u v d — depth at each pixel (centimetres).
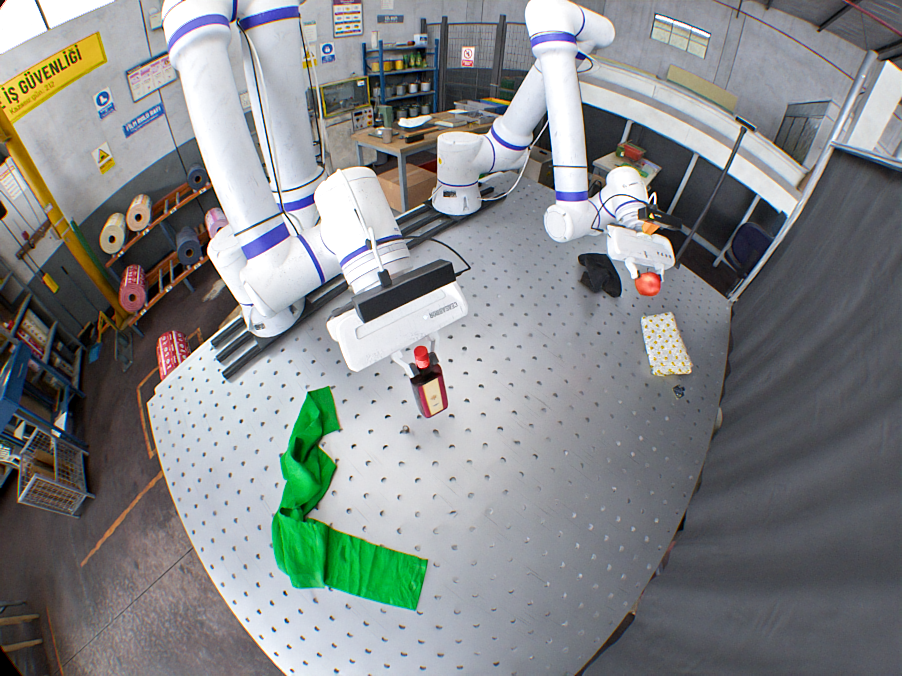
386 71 264.6
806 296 41.2
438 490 53.4
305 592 36.5
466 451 58.8
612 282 91.8
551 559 44.8
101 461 87.9
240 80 170.4
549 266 95.2
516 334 77.7
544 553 46.6
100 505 66.9
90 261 110.8
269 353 69.4
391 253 36.8
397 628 34.6
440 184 100.8
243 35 22.1
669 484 53.0
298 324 75.7
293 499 45.8
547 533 48.3
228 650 49.6
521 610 38.1
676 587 30.5
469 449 59.1
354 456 56.2
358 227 35.0
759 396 49.2
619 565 42.6
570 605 38.1
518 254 97.9
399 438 59.6
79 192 79.5
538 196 125.7
